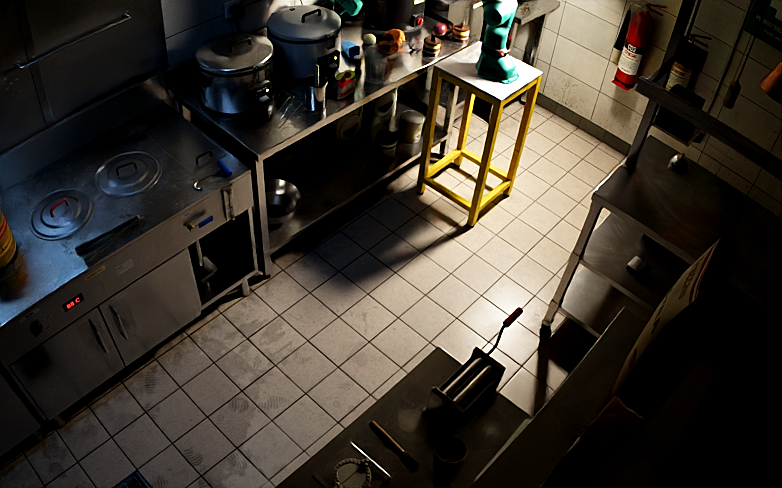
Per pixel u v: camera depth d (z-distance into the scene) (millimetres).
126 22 2411
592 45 3830
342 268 3229
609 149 4124
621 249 2713
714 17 3115
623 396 1077
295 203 3177
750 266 2198
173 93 2767
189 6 2622
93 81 2448
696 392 1164
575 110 4202
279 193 3227
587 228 2541
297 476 1598
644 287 2566
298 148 3461
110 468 2350
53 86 2297
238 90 2562
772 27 2794
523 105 4387
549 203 3690
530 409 2733
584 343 3004
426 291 3166
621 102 3900
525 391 2798
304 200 3261
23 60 2113
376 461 1649
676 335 925
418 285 3189
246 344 2864
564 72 4102
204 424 2557
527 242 3453
